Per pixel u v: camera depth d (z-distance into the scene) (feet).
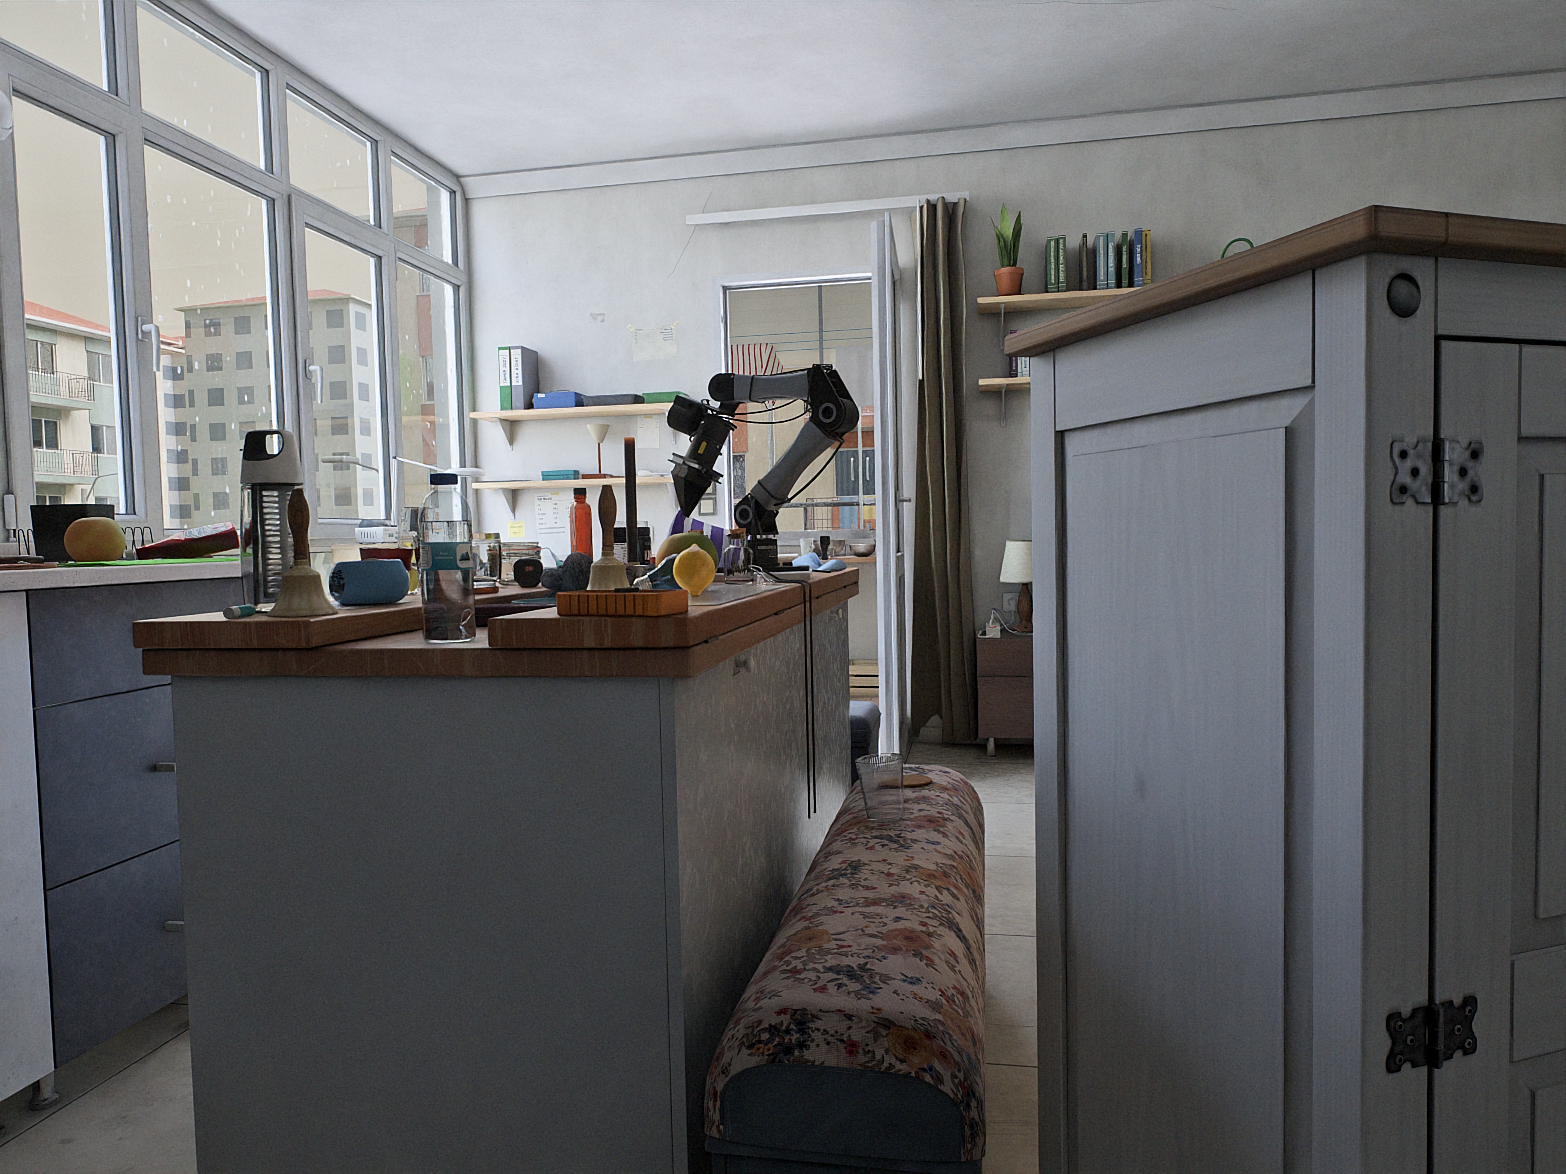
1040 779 3.475
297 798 4.214
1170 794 2.871
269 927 4.272
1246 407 2.576
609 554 4.622
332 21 11.112
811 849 6.858
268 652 4.144
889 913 4.365
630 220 15.648
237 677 4.237
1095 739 3.186
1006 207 14.595
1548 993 2.468
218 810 4.288
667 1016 3.959
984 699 13.760
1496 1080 2.425
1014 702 13.687
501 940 4.074
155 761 6.252
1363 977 2.291
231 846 4.286
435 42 11.629
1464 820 2.358
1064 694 3.367
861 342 20.351
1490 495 2.342
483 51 11.867
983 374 14.779
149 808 6.203
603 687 3.936
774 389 6.701
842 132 14.497
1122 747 3.063
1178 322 2.764
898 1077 3.420
